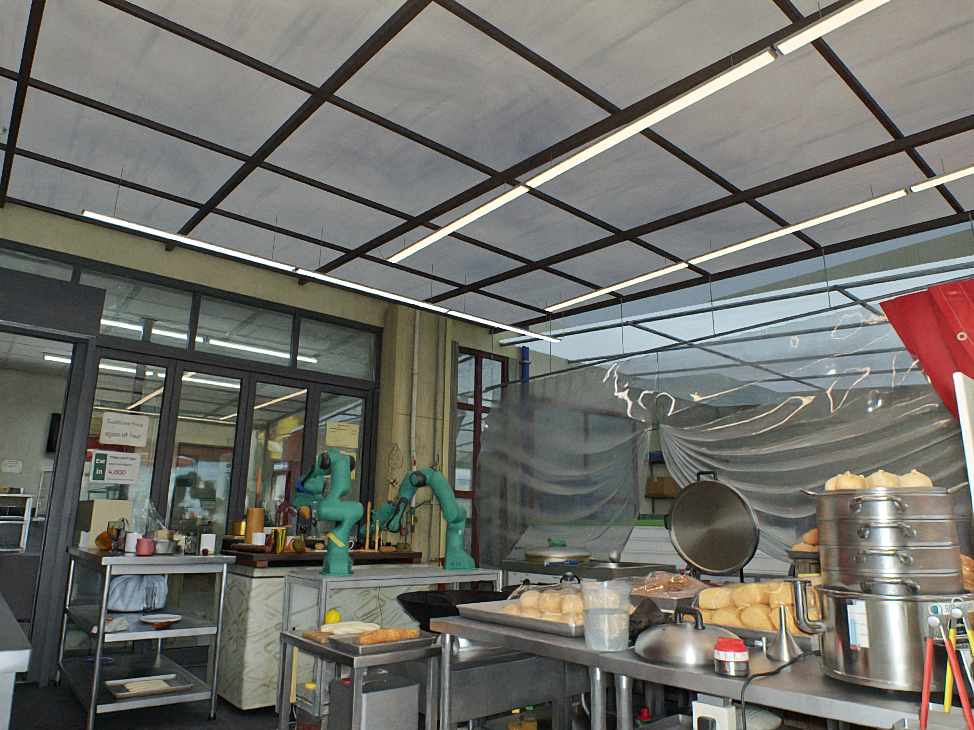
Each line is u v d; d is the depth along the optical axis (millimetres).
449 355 5982
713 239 4219
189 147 3366
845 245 4031
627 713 1520
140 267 4552
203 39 2489
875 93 2626
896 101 2667
